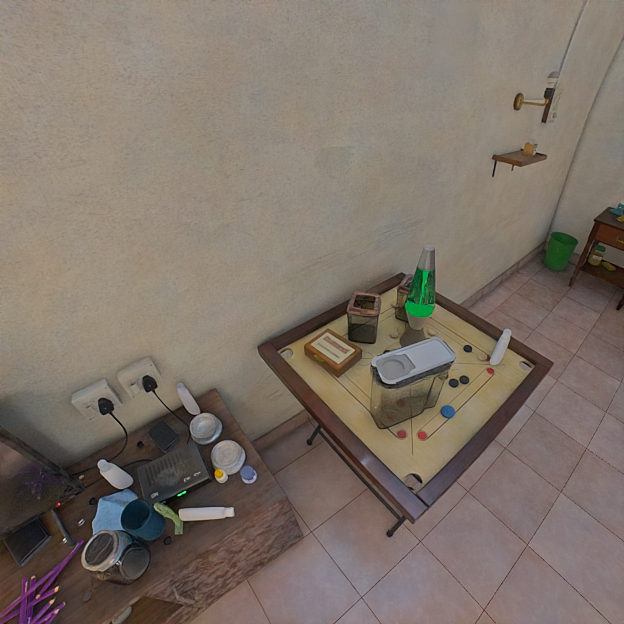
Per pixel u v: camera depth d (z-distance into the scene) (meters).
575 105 1.822
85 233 0.617
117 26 0.478
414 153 1.124
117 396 0.847
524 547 1.054
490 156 1.455
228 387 1.135
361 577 1.029
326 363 0.987
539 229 2.485
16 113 0.457
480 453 0.745
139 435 0.930
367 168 1.027
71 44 0.456
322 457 1.426
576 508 1.139
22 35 0.425
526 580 0.975
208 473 0.802
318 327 1.152
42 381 0.694
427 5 0.823
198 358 0.988
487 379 0.943
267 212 0.888
